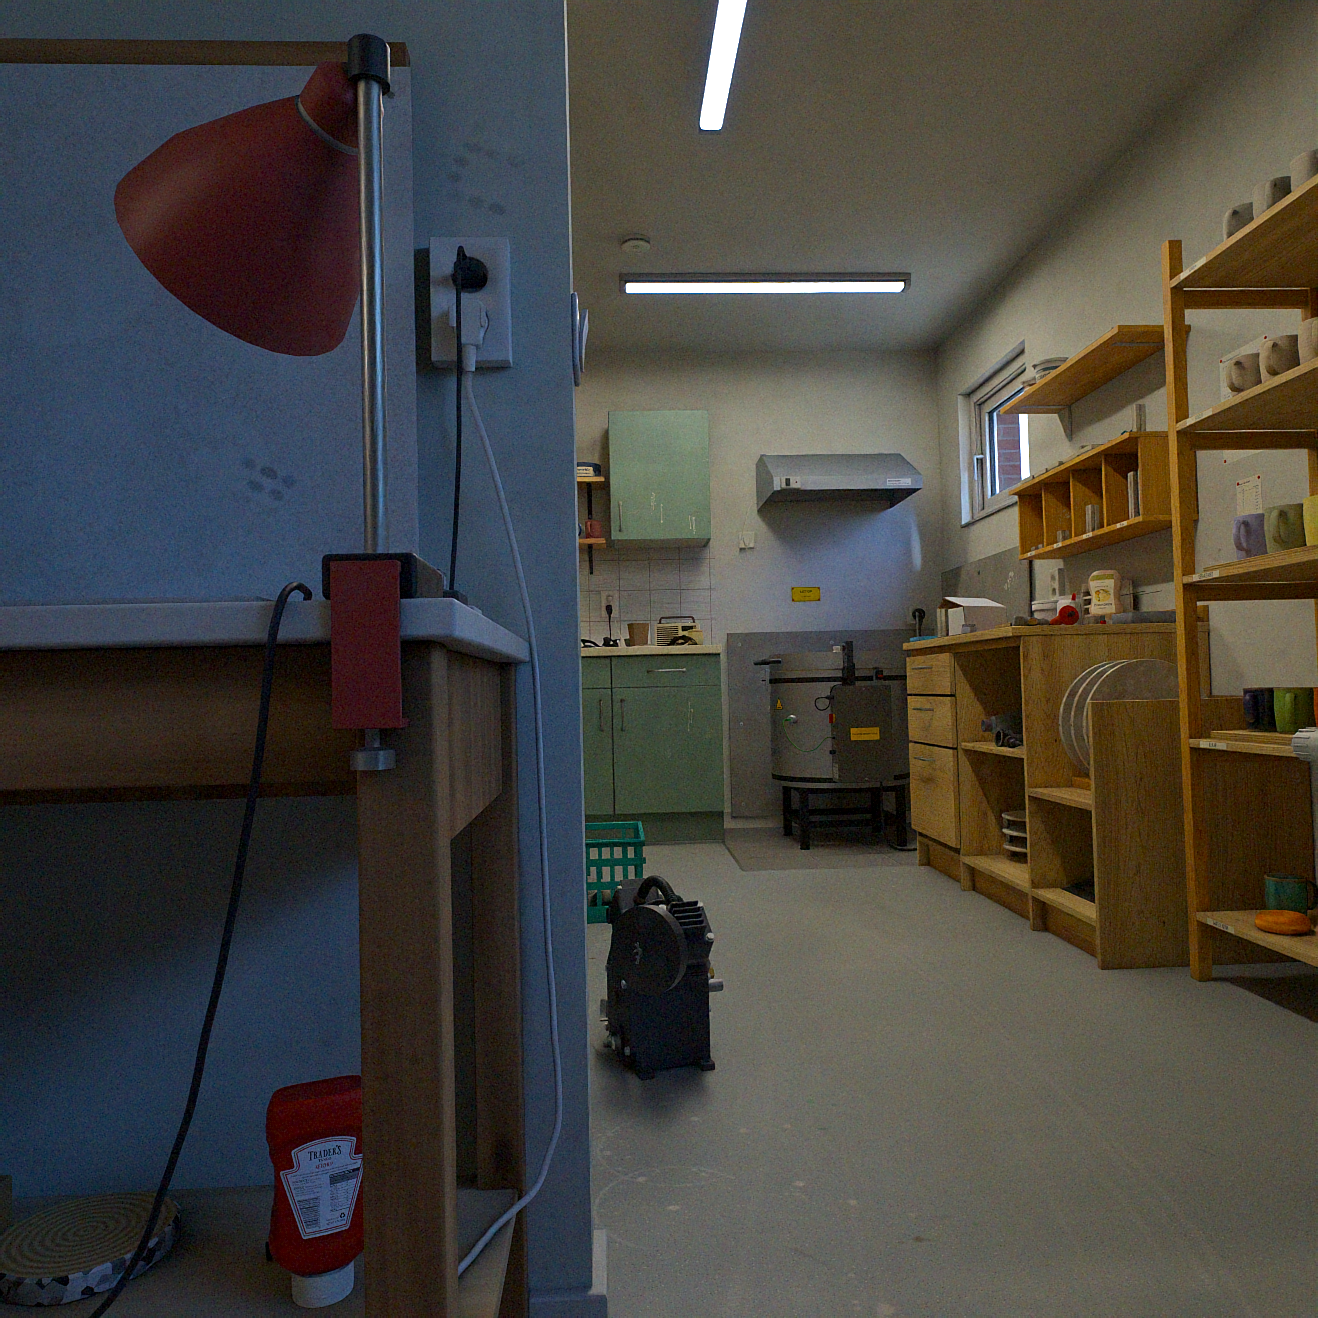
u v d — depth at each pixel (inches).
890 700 167.29
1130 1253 49.41
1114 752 98.23
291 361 41.15
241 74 41.42
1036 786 113.81
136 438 40.71
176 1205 37.30
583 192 138.36
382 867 22.34
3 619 21.31
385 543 22.63
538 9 43.58
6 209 40.74
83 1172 40.99
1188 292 95.33
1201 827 93.44
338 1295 32.54
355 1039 41.73
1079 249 144.65
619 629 202.20
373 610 21.50
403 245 41.55
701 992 75.39
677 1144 62.44
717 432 204.78
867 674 171.55
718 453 204.65
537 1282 41.80
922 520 206.45
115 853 41.47
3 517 40.33
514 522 42.79
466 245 42.10
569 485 42.97
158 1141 41.18
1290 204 78.56
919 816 151.41
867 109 120.07
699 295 175.71
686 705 181.64
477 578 42.63
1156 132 124.04
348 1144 32.87
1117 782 98.15
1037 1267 48.43
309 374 41.17
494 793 37.43
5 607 21.37
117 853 41.47
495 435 42.87
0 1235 35.49
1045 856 113.60
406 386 41.36
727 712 203.01
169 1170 22.41
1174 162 120.32
